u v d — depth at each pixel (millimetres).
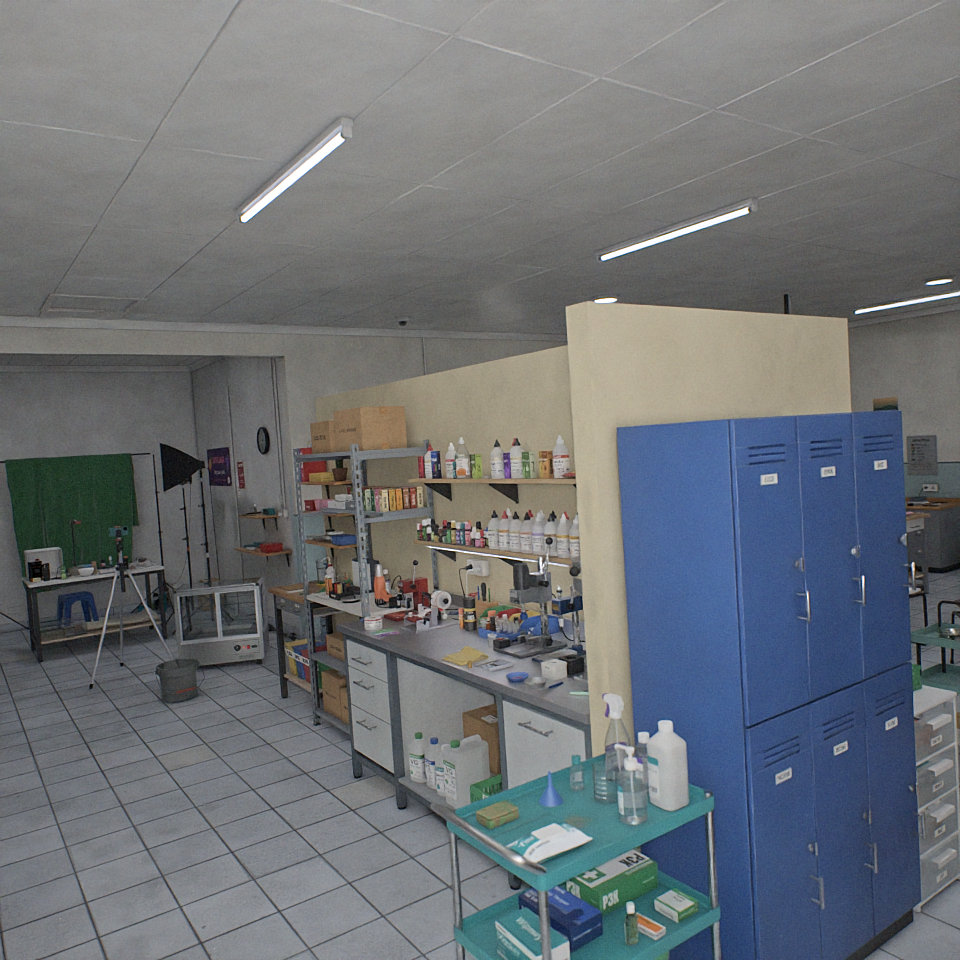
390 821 3785
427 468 4389
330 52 2420
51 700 6151
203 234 4270
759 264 6024
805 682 2363
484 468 4240
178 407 9969
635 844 1981
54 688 6485
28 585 7380
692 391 2767
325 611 5412
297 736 5012
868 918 2562
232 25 2234
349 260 5060
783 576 2301
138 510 9700
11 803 4275
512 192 3894
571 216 4384
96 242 4289
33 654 7748
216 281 5408
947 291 7872
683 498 2335
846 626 2488
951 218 4987
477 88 2730
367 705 4112
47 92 2557
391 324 7760
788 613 2315
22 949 2957
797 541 2340
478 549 3991
